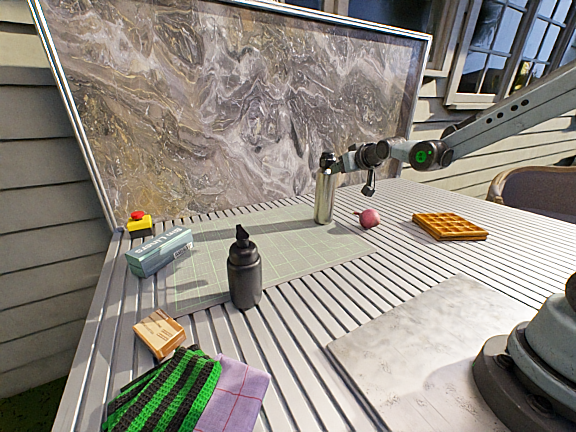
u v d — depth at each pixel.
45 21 0.576
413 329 0.437
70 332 1.005
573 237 0.768
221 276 0.594
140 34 0.665
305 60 0.915
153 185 0.832
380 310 0.501
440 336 0.424
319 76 0.968
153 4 0.654
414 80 1.224
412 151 0.424
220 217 0.928
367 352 0.396
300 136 1.034
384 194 1.167
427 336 0.424
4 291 0.840
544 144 2.695
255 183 1.019
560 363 0.263
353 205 1.036
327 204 0.815
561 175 1.497
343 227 0.843
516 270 0.619
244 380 0.348
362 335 0.426
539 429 0.271
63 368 1.048
